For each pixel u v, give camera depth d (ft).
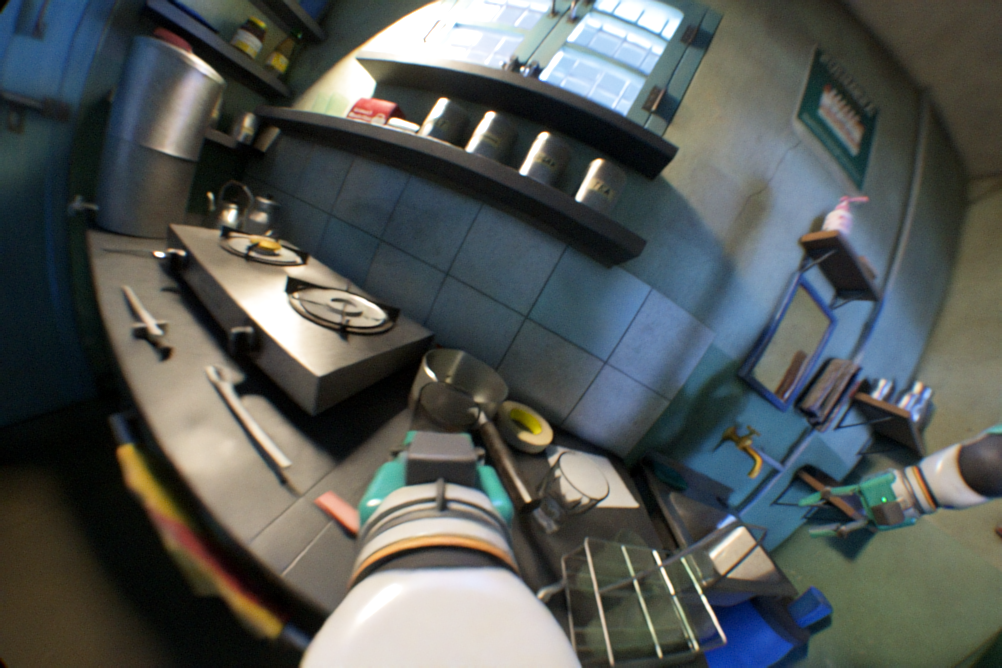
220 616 0.647
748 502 1.740
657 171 1.253
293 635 0.280
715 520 1.529
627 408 1.741
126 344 0.364
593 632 0.482
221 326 0.791
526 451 1.333
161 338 0.480
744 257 1.380
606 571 0.746
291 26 1.039
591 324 1.650
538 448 1.354
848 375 1.109
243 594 0.281
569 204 1.148
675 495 1.531
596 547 0.860
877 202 0.910
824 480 1.310
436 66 1.099
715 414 1.669
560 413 1.824
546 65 1.269
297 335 0.768
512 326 1.731
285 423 0.676
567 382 1.763
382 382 1.242
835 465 1.534
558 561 0.731
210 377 0.567
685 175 1.331
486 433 0.829
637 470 1.828
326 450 0.700
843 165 0.945
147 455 0.331
